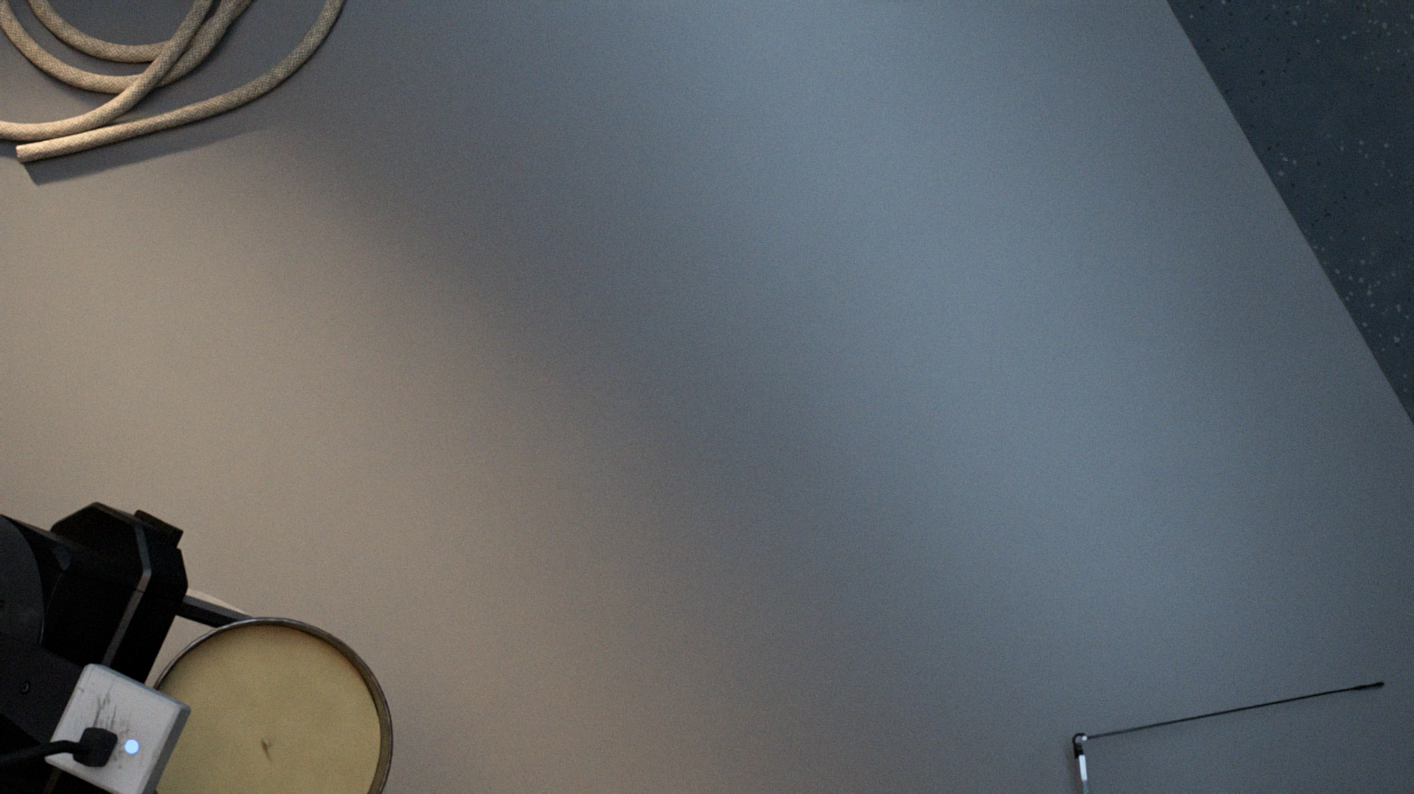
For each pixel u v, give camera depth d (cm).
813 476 158.0
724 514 157.6
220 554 157.0
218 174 160.1
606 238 159.8
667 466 158.0
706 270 159.6
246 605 156.6
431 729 155.7
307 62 161.1
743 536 157.5
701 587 157.0
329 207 159.9
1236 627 157.1
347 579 156.9
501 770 155.5
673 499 157.7
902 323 159.3
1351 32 234.4
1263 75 233.7
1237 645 156.9
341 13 161.5
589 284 159.4
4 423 157.9
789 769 155.7
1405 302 231.2
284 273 159.3
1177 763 156.0
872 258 159.8
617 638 156.6
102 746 119.1
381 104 160.8
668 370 158.8
